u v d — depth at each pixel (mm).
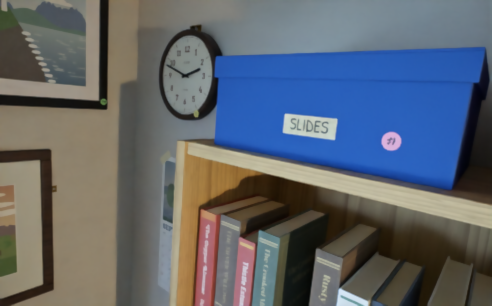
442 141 301
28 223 907
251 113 438
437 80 296
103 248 1116
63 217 992
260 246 458
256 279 468
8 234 873
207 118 900
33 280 943
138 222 1169
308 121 385
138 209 1162
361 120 346
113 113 1060
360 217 617
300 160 397
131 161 1143
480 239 499
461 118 291
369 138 343
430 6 540
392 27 580
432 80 299
